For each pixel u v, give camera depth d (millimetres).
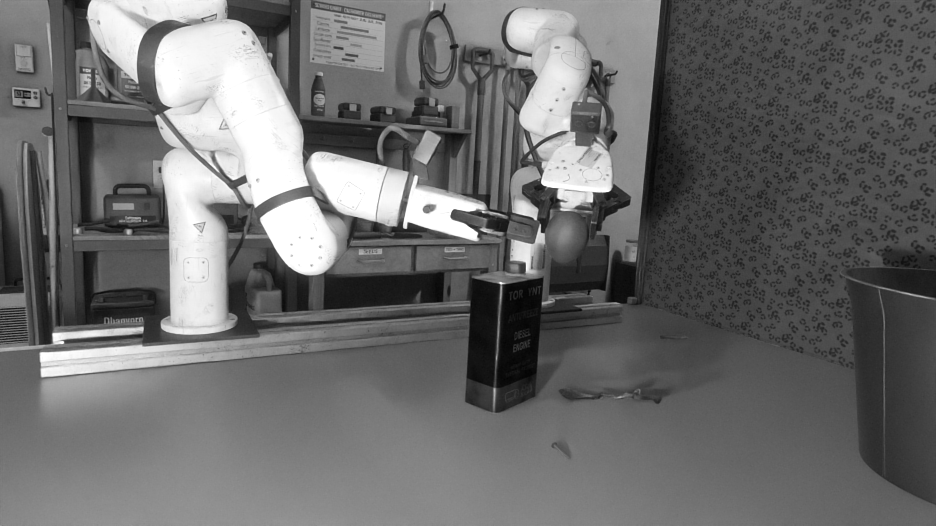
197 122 885
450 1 2932
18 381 861
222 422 761
